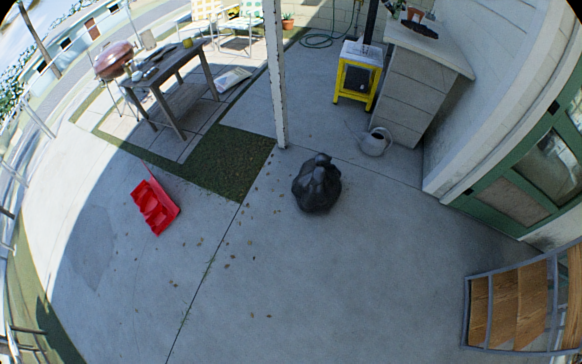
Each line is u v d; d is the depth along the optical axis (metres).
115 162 1.486
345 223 1.192
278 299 1.013
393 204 1.233
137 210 1.262
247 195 1.291
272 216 1.225
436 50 0.762
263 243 1.154
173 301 0.994
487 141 0.692
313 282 1.049
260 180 1.336
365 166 1.364
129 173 1.416
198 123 1.612
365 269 1.066
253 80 1.854
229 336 0.917
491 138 0.665
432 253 1.073
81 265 1.044
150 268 1.079
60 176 1.490
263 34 2.457
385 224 1.177
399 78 1.000
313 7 2.219
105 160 1.512
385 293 0.996
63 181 1.448
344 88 1.531
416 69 0.893
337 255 1.110
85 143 1.684
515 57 0.336
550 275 0.604
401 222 1.177
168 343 0.869
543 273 0.475
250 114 1.620
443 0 1.083
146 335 0.876
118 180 1.392
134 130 1.657
